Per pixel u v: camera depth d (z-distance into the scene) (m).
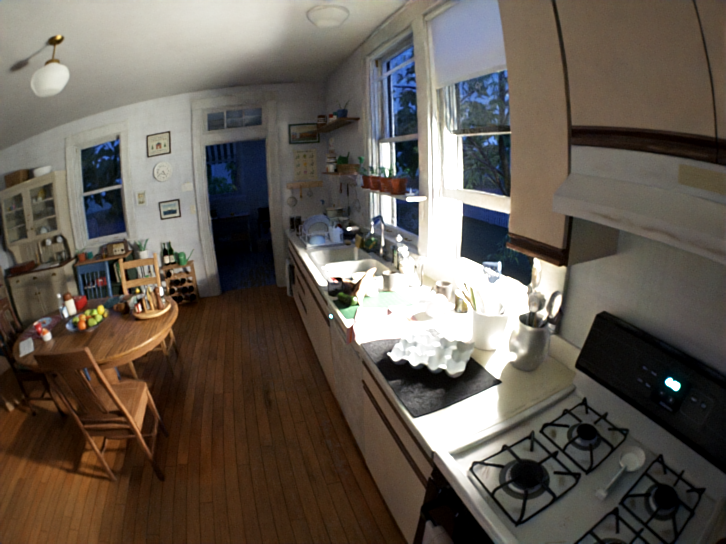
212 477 1.496
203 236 3.923
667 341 0.615
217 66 2.598
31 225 2.683
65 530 0.753
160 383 2.315
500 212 10.631
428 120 1.735
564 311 1.048
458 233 1.949
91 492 1.103
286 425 1.998
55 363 0.951
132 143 3.248
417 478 0.908
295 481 1.543
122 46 1.496
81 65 1.470
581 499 0.502
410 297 1.735
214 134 3.597
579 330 0.978
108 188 3.322
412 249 2.212
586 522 0.433
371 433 1.370
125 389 1.542
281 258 4.362
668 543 0.250
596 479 0.542
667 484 0.411
